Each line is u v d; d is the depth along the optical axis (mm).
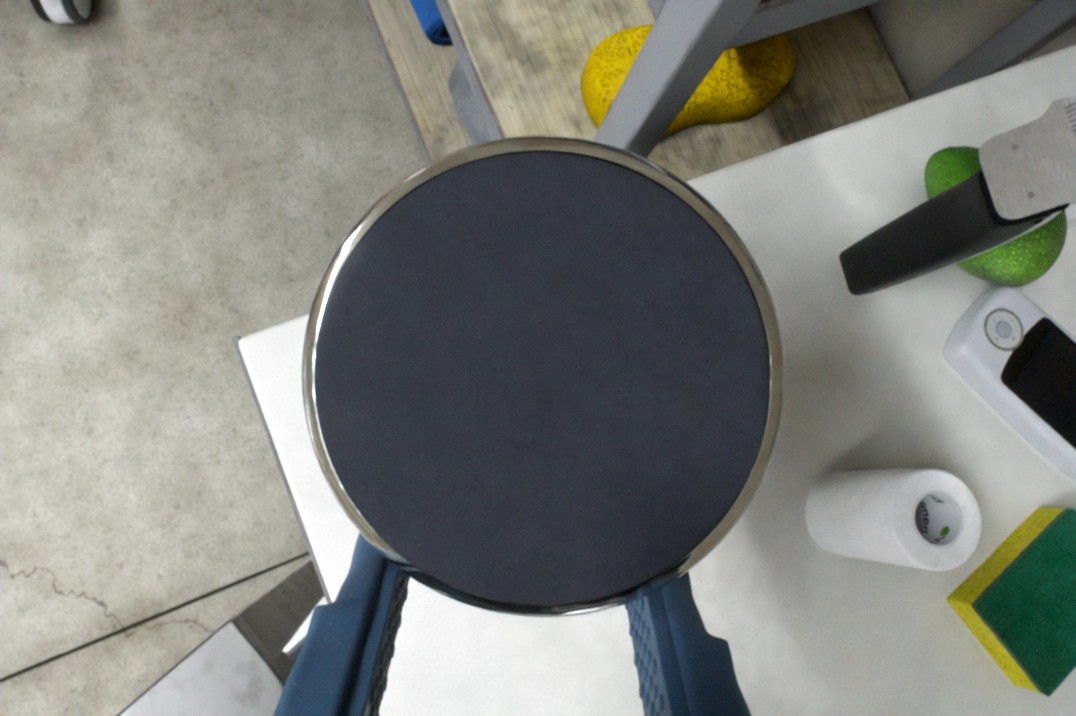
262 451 1208
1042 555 392
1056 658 383
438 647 364
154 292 1226
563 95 787
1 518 1137
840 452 411
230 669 431
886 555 343
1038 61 475
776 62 760
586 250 144
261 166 1287
